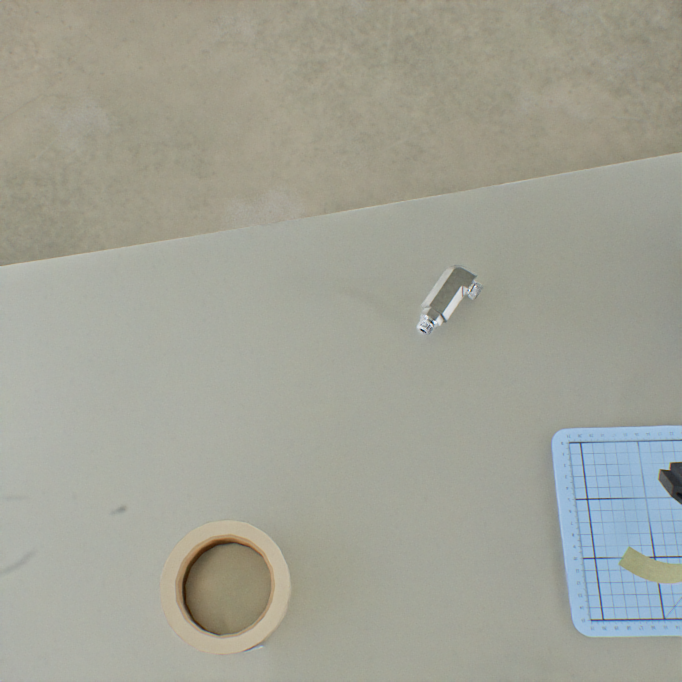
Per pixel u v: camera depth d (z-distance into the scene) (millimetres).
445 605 841
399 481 871
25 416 884
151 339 907
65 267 926
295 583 844
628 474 873
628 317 919
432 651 830
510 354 907
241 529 809
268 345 906
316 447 879
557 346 910
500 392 896
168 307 916
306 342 908
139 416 885
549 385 899
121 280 923
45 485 866
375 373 900
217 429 883
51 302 916
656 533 858
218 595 841
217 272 927
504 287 926
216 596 840
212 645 783
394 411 890
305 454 877
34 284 921
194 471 871
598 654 832
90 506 861
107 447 877
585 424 889
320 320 914
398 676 824
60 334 907
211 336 908
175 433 881
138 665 824
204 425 884
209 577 845
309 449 878
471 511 864
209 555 850
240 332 910
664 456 878
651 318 919
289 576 834
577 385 899
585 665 829
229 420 885
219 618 835
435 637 833
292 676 823
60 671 822
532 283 928
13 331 907
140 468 872
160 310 915
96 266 927
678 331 916
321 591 843
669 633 835
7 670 822
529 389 897
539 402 894
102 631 831
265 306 918
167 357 902
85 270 926
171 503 863
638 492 868
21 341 904
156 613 836
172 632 832
